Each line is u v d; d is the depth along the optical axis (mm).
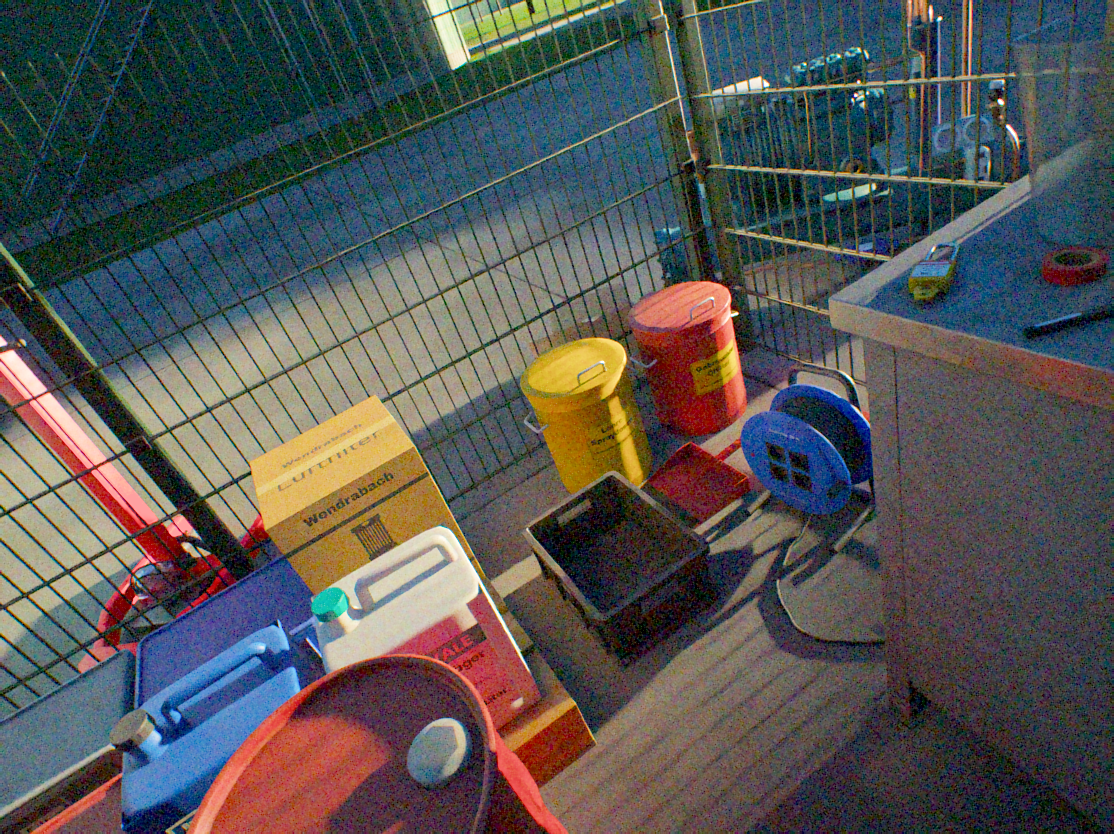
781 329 2388
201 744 1025
